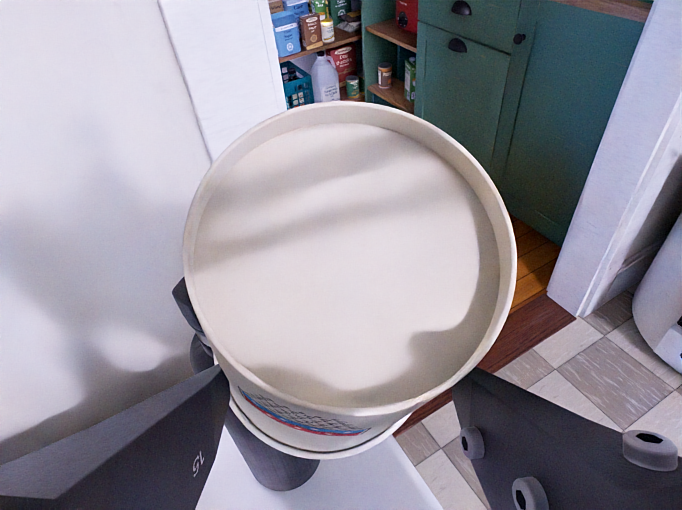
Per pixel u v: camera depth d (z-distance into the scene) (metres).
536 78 1.486
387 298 0.084
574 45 1.328
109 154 0.440
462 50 1.693
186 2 0.383
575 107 1.405
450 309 0.084
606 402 1.312
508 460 0.080
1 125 0.382
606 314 1.532
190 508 0.087
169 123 0.452
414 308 0.083
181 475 0.083
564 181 1.556
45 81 0.380
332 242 0.087
